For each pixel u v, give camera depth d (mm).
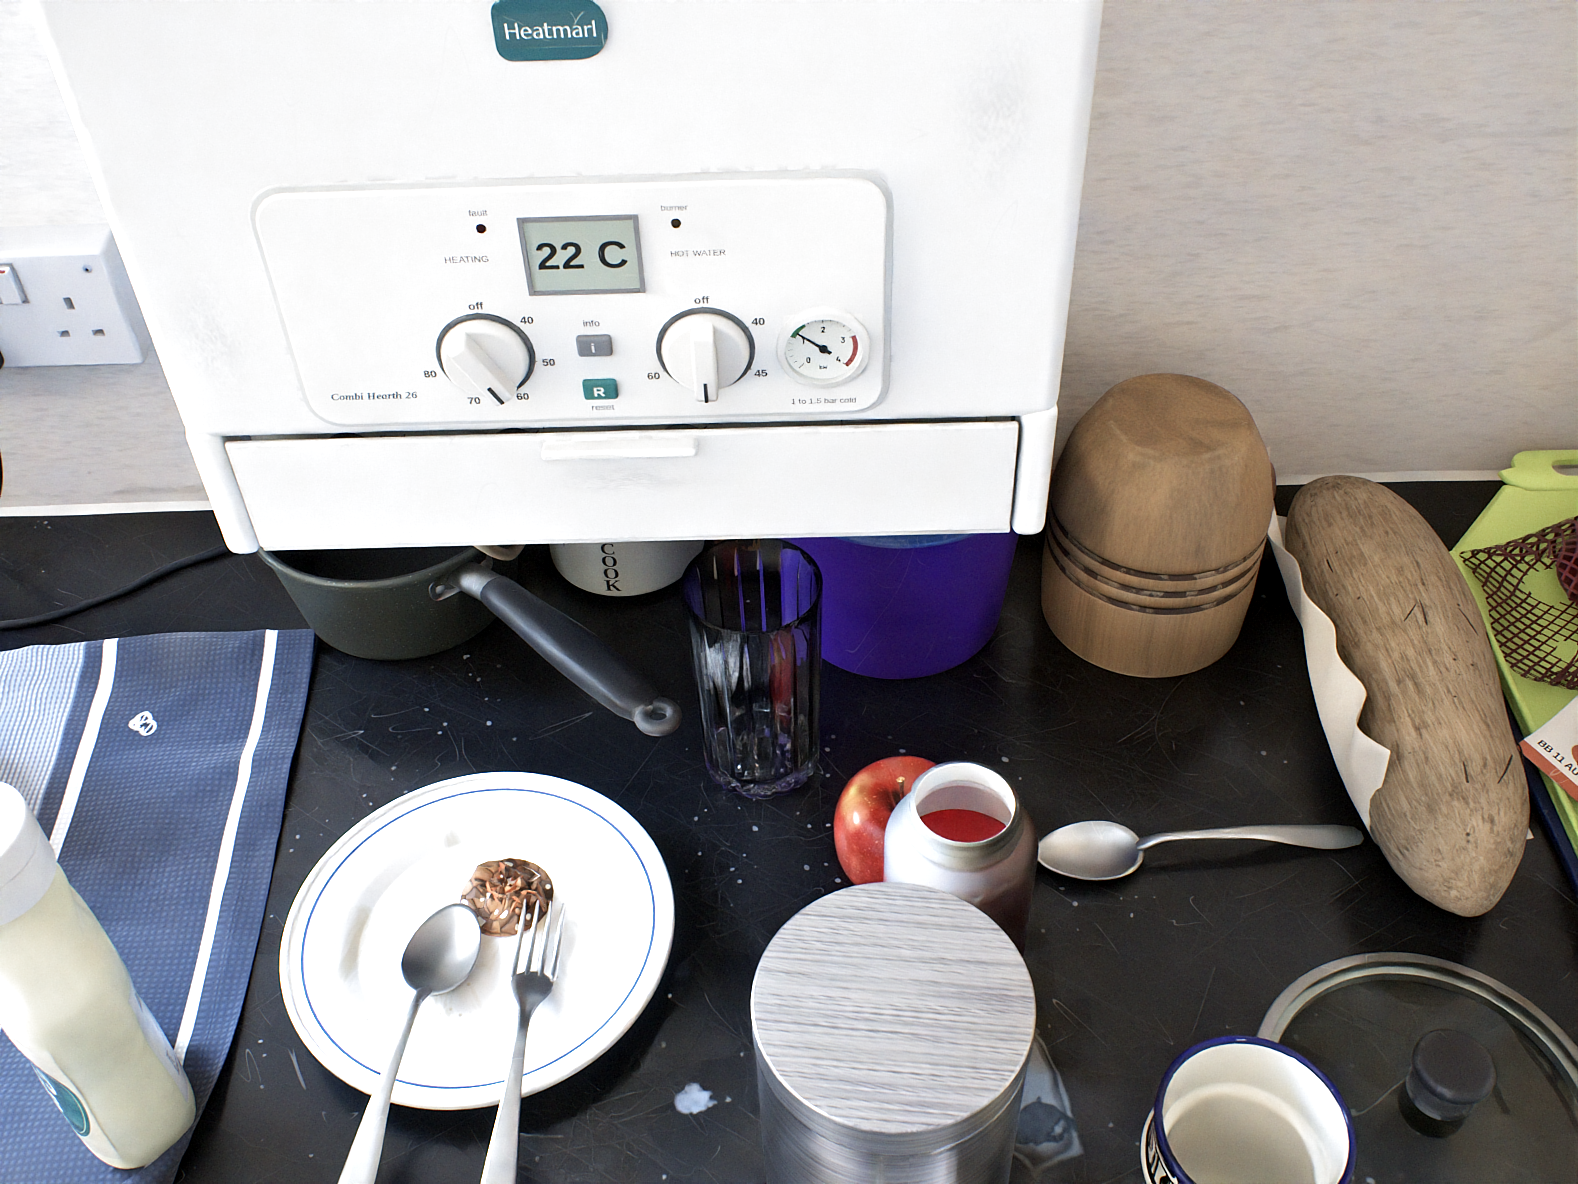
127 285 968
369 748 946
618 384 671
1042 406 688
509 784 897
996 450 704
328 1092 782
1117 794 908
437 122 589
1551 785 888
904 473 713
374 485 715
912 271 638
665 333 653
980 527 737
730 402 679
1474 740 823
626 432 697
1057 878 866
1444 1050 727
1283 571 960
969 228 624
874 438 699
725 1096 776
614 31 565
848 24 565
